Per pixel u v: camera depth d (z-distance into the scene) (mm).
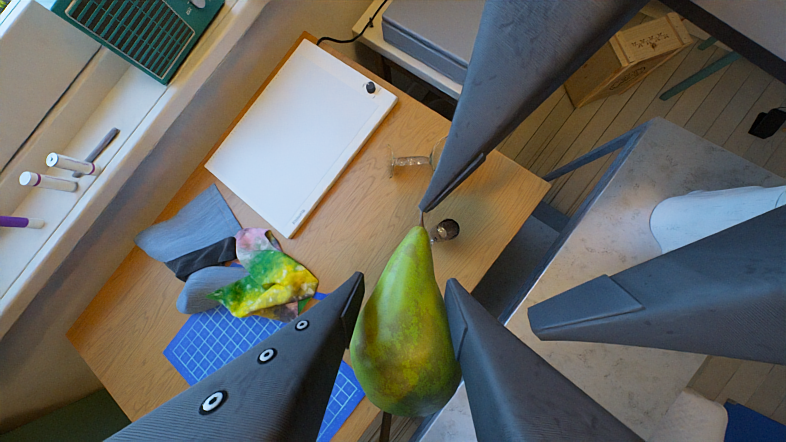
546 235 856
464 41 473
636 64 940
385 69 714
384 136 435
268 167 443
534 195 386
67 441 530
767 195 304
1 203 378
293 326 61
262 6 400
